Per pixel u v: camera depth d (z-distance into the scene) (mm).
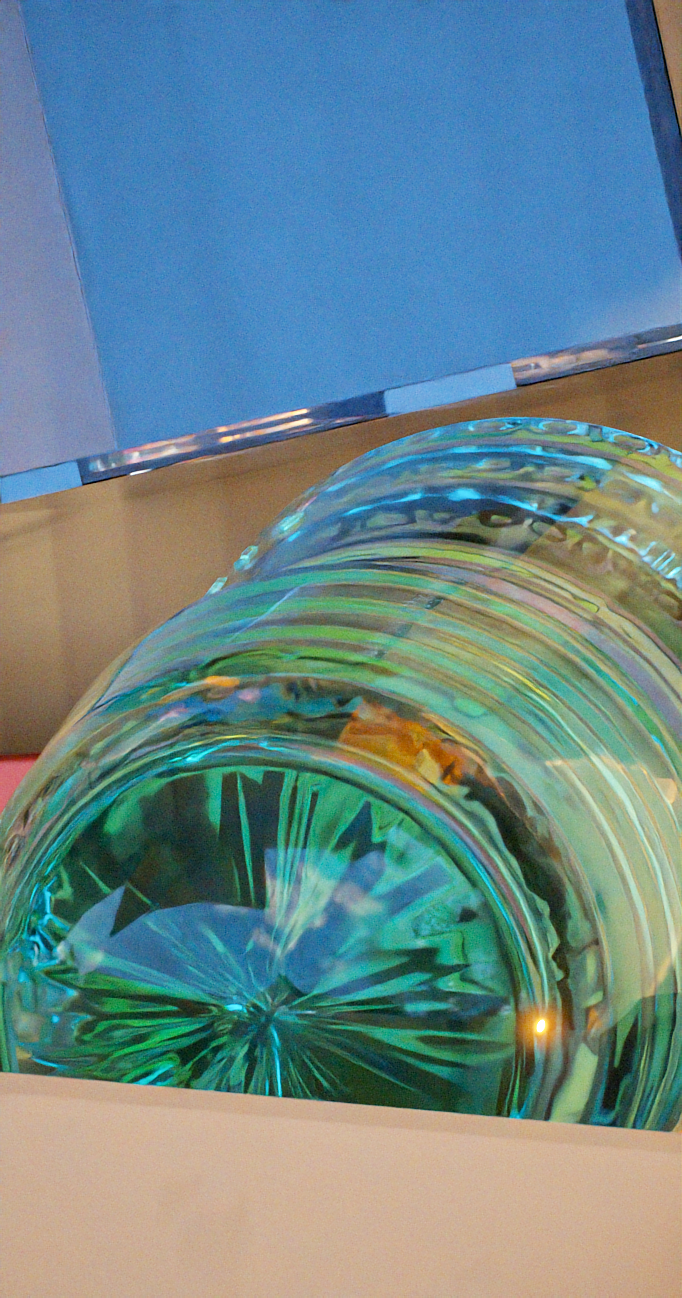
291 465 340
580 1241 117
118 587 345
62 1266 110
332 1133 125
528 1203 120
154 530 344
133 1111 126
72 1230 114
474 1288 112
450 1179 122
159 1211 116
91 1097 127
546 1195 121
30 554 347
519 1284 113
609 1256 116
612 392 332
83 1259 111
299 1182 120
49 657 347
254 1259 113
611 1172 124
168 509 343
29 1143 121
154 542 344
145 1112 126
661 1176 124
